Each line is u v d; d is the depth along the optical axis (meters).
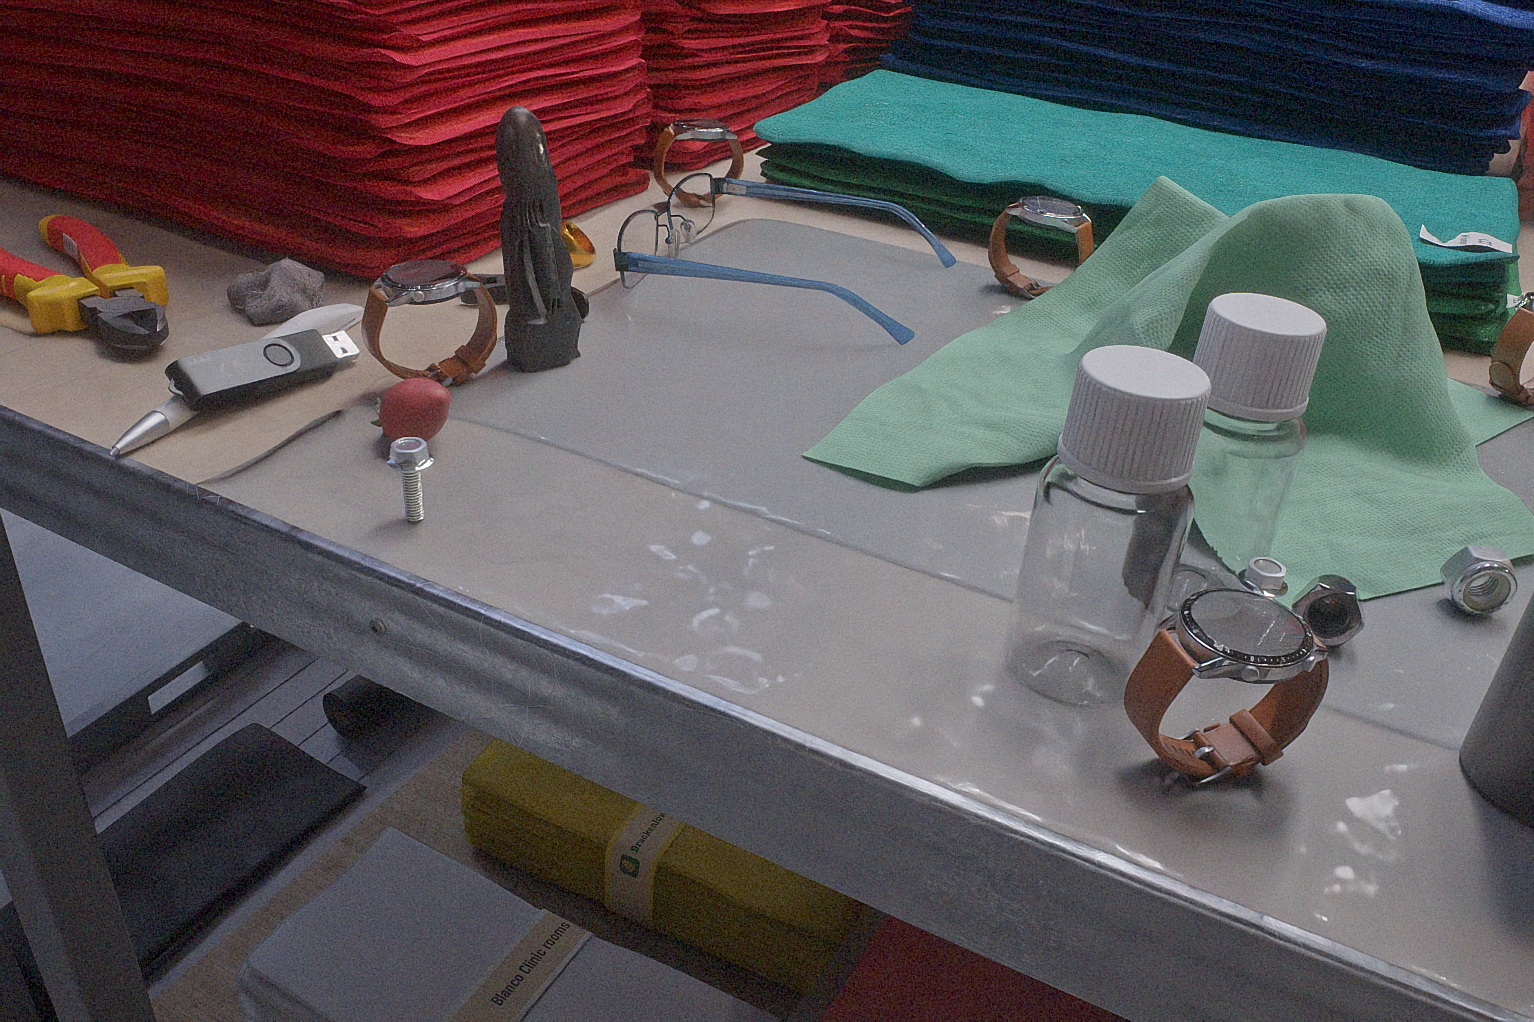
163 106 0.559
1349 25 0.723
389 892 1.012
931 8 0.833
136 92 0.569
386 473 0.407
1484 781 0.303
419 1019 0.915
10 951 1.056
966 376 0.501
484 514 0.389
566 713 0.342
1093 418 0.290
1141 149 0.692
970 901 0.301
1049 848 0.281
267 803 1.345
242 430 0.427
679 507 0.401
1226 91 0.768
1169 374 0.292
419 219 0.544
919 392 0.472
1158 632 0.290
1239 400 0.330
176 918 1.204
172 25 0.527
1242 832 0.289
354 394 0.456
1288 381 0.325
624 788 0.345
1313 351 0.324
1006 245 0.653
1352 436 0.463
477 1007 0.928
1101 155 0.676
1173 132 0.733
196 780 1.337
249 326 0.503
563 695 0.340
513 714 0.354
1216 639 0.280
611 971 0.964
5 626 0.738
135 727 1.426
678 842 1.088
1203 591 0.297
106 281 0.492
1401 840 0.290
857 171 0.675
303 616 0.385
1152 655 0.290
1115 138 0.714
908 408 0.457
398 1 0.507
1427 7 0.702
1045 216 0.558
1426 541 0.406
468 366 0.466
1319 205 0.452
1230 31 0.749
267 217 0.568
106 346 0.479
